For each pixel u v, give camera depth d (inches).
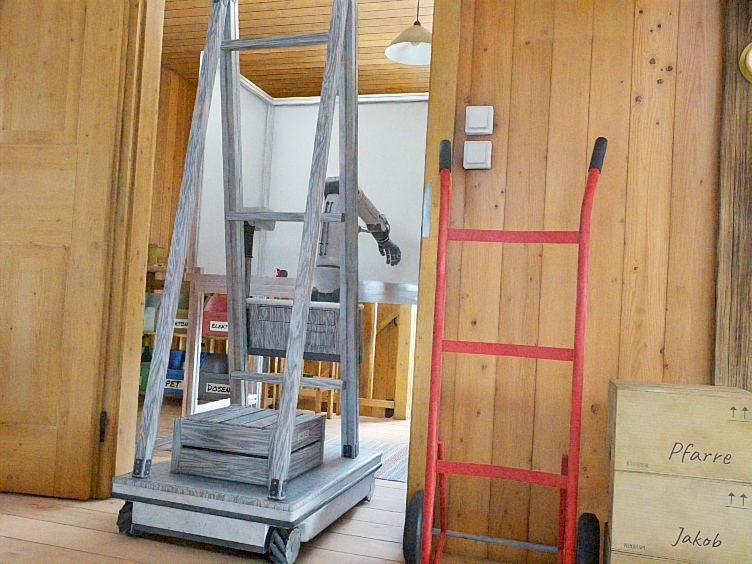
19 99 89.22
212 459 74.56
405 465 114.47
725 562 55.55
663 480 57.23
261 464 72.68
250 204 128.48
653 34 71.16
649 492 57.52
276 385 161.26
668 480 57.11
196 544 73.10
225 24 85.84
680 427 56.99
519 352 64.38
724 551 55.61
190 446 75.90
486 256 75.08
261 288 105.25
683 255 69.36
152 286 180.00
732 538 55.48
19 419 87.74
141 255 91.16
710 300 68.45
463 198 76.12
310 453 80.72
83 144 87.46
